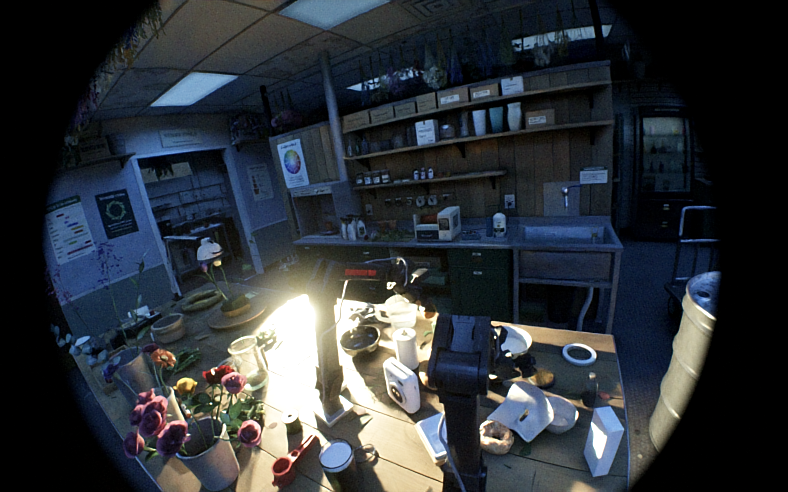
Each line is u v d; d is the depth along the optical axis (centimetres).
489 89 219.0
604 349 93.0
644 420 147.0
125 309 343.5
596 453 55.1
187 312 180.2
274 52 262.9
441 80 255.9
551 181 234.9
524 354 72.0
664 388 131.7
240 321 149.8
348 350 108.9
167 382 112.9
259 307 162.9
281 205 560.2
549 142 225.9
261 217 523.1
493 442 67.4
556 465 61.2
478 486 49.6
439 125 265.5
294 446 78.5
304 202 340.8
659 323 223.0
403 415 84.0
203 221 788.9
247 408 90.7
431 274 264.3
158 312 173.2
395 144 293.5
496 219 225.6
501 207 262.8
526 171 242.1
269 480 69.0
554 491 55.4
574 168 222.8
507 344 105.6
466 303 247.8
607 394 75.7
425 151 280.5
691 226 367.9
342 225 296.6
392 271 95.2
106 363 85.6
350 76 392.6
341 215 307.2
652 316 234.1
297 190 317.8
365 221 330.3
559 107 213.6
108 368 74.6
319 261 83.1
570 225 231.2
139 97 281.8
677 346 123.1
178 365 119.9
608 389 77.4
